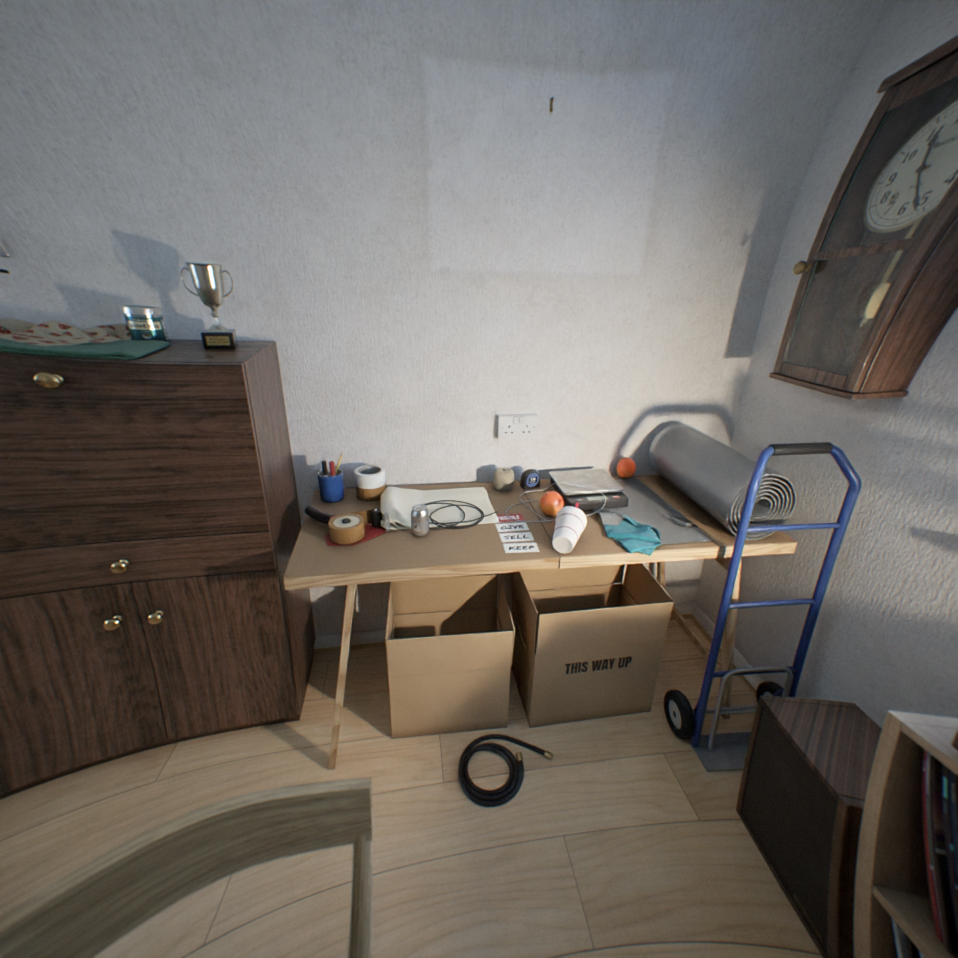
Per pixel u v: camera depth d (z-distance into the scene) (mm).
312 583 1318
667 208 1648
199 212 1453
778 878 1432
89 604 1428
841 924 1289
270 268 1528
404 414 1767
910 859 1096
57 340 1312
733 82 1559
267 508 1417
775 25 1539
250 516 1403
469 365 1737
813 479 1641
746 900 1396
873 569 1476
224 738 1720
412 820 1480
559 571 1940
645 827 1490
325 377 1675
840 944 1306
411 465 1845
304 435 1739
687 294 1768
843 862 1232
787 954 1346
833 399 1563
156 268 1489
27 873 1505
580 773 1618
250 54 1363
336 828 755
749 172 1653
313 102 1403
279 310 1575
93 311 1511
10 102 1369
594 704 1778
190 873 735
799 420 1687
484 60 1429
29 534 1333
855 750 1289
